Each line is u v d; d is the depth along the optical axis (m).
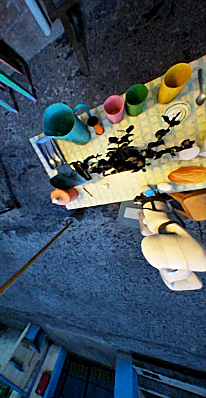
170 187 0.462
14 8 0.742
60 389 3.605
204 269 0.159
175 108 0.407
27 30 0.857
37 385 3.542
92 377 3.676
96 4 0.814
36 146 0.611
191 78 0.375
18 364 3.495
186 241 0.179
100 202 0.646
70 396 3.445
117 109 0.450
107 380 3.544
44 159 0.602
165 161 0.487
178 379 2.502
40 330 4.071
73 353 4.324
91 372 3.761
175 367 2.645
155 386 2.722
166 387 2.677
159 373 2.629
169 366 2.692
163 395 2.595
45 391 3.436
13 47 0.934
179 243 0.181
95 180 0.602
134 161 0.318
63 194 0.551
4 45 0.908
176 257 0.170
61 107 0.359
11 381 3.257
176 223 0.226
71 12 0.821
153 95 0.415
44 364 3.995
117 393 2.516
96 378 3.639
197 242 0.175
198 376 2.492
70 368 3.950
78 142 0.478
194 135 0.430
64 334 3.739
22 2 0.727
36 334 3.885
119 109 0.447
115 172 0.347
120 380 2.663
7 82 0.916
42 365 3.984
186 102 0.384
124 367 2.824
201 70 0.362
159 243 0.191
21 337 3.785
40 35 0.902
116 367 2.853
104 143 0.520
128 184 0.566
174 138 0.448
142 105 0.382
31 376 3.611
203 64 0.357
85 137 0.470
